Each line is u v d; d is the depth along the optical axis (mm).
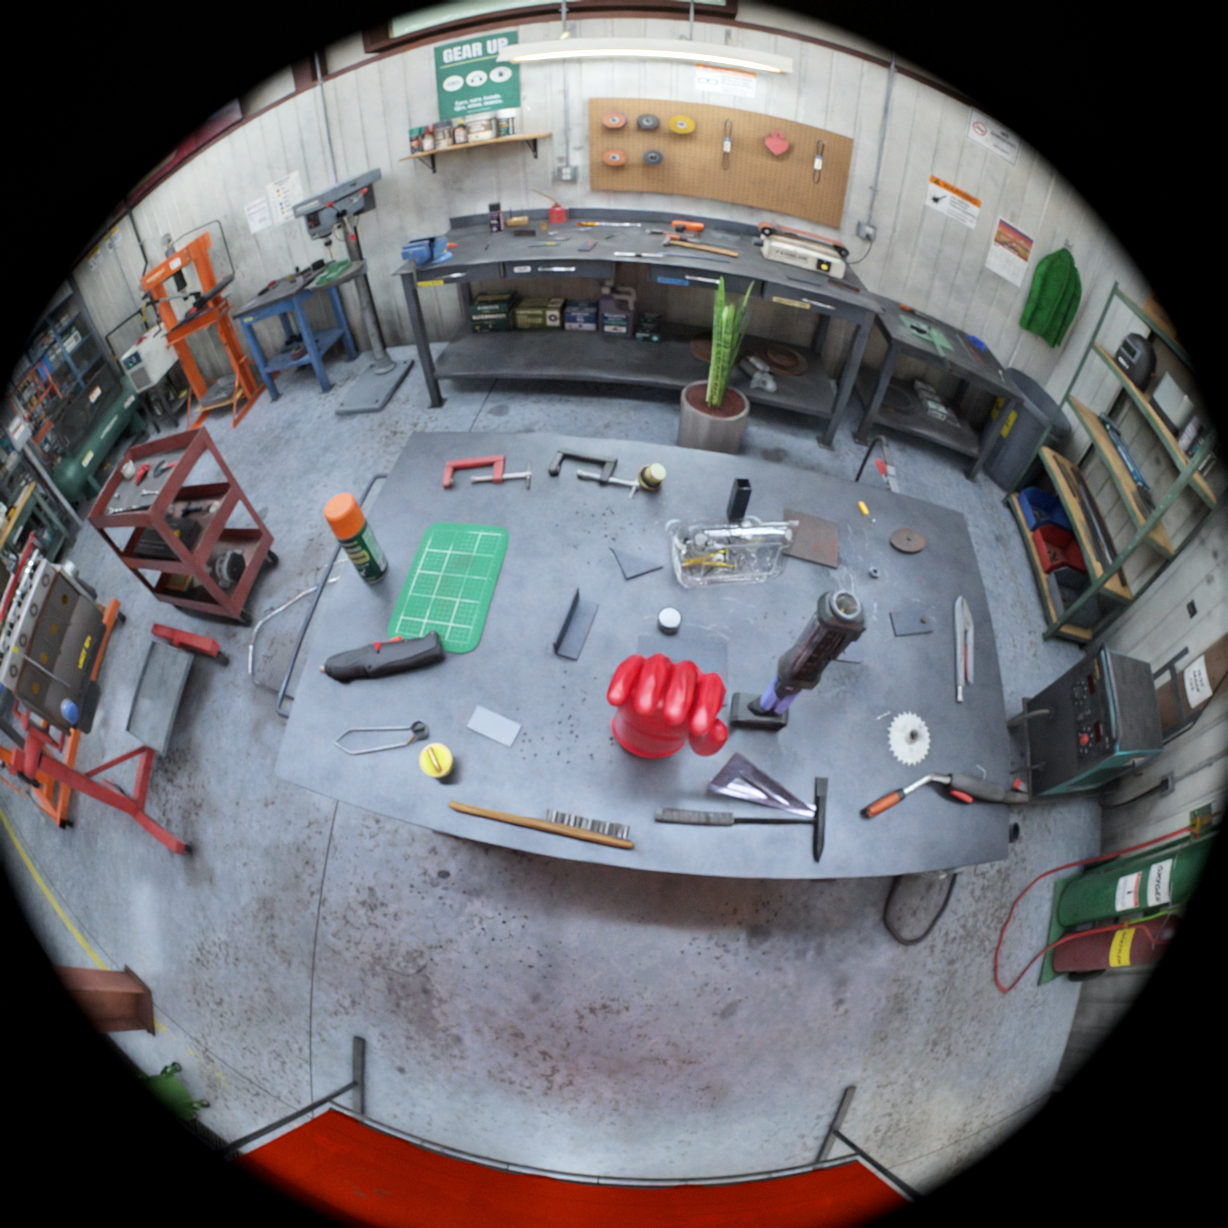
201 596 1837
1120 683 997
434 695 845
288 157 1304
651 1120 1040
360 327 2741
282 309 2059
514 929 1413
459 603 923
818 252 1659
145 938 1137
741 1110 1037
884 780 765
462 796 768
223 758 1628
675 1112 1055
